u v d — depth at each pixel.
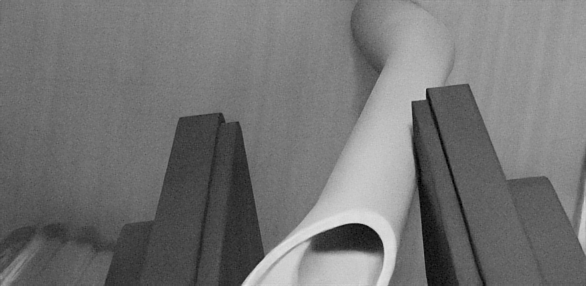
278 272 0.082
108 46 0.206
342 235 0.096
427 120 0.097
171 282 0.075
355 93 0.209
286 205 0.211
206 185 0.088
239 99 0.208
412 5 0.165
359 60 0.208
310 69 0.208
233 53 0.207
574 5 0.208
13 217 0.210
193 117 0.102
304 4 0.206
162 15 0.206
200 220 0.083
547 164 0.212
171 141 0.209
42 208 0.210
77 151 0.209
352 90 0.209
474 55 0.209
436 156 0.090
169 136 0.209
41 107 0.207
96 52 0.206
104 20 0.206
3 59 0.206
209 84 0.208
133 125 0.208
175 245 0.080
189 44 0.207
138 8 0.205
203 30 0.206
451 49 0.145
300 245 0.084
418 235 0.213
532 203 0.092
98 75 0.207
